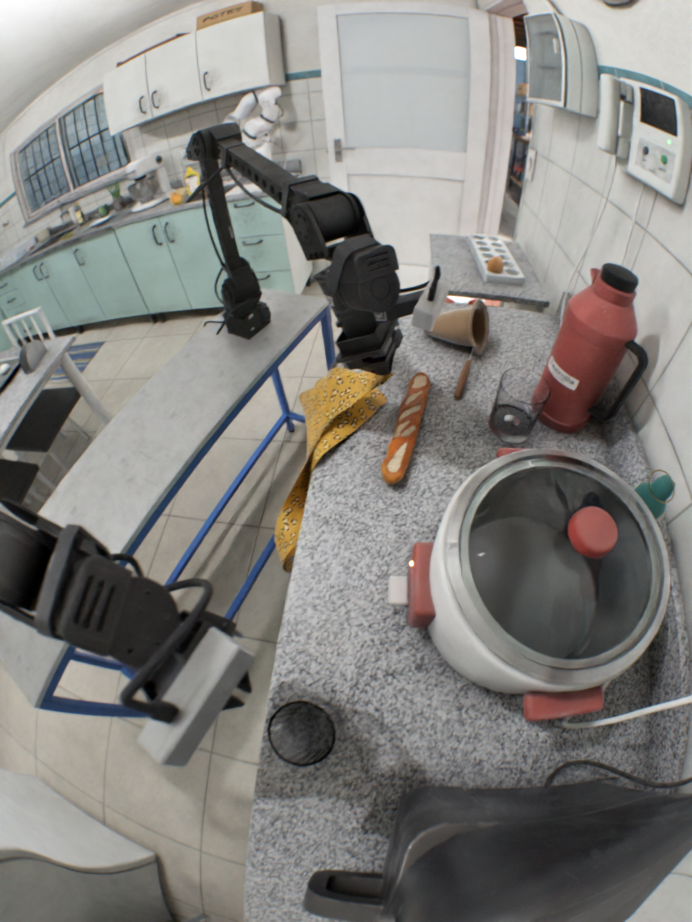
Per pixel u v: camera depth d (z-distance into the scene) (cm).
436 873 13.4
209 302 222.8
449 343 74.4
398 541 50.4
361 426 62.3
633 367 51.9
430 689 39.2
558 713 24.9
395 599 40.1
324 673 40.8
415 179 173.5
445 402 64.7
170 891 53.2
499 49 91.8
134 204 194.6
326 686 39.9
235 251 75.7
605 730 33.3
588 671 23.4
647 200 38.9
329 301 44.4
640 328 48.8
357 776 33.5
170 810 82.7
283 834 28.9
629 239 46.0
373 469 57.3
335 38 100.9
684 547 37.4
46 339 259.2
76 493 69.6
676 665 31.5
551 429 60.4
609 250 55.2
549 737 34.2
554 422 58.8
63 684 106.5
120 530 64.2
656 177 31.7
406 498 54.1
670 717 28.7
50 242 203.7
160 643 19.4
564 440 59.0
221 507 138.5
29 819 27.6
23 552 17.9
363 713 37.9
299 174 185.2
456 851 15.4
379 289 38.5
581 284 69.3
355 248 35.2
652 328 45.4
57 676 49.1
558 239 78.7
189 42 81.7
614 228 51.7
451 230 195.8
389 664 41.2
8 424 86.0
